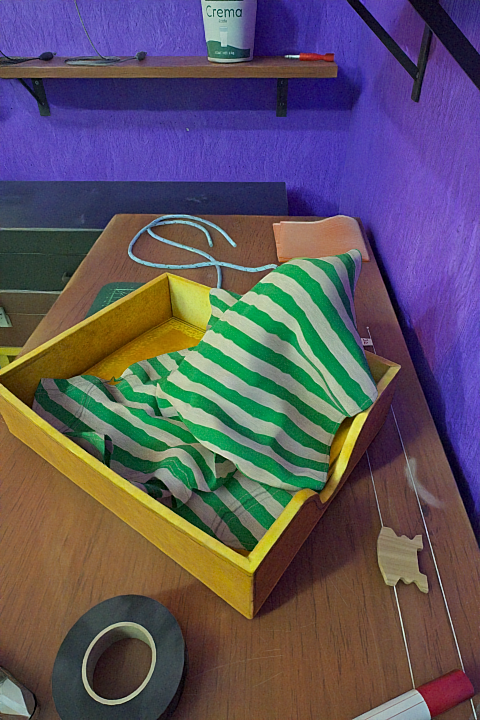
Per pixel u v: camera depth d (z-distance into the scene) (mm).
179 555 316
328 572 328
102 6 968
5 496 379
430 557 335
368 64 890
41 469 399
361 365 358
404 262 617
